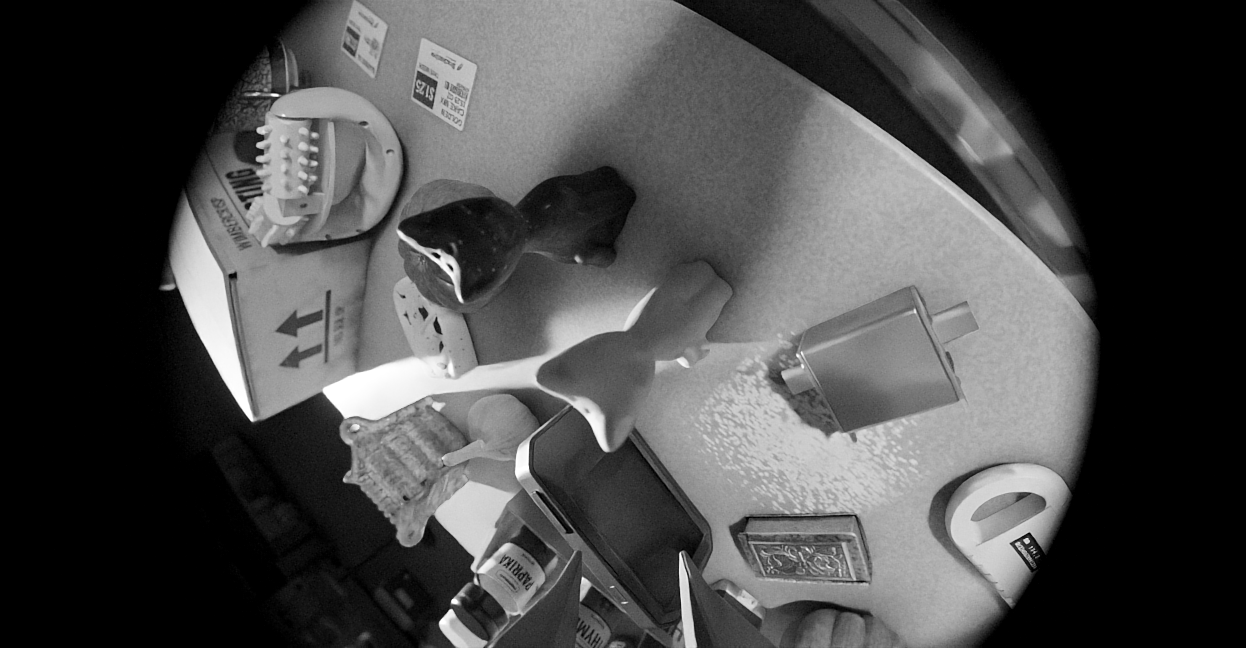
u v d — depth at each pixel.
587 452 0.235
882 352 0.152
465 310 0.250
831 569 0.218
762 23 0.744
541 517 0.328
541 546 0.332
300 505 5.188
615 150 0.207
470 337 0.324
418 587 3.375
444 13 0.223
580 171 0.221
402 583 3.323
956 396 0.144
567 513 0.211
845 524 0.214
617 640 0.385
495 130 0.238
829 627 0.225
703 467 0.259
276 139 0.204
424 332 0.315
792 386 0.190
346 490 3.427
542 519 0.327
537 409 0.320
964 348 0.162
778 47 0.749
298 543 4.822
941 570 0.203
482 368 0.335
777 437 0.225
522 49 0.209
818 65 0.729
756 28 0.753
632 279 0.231
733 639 0.123
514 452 0.291
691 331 0.172
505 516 0.341
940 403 0.148
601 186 0.199
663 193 0.203
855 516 0.217
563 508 0.211
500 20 0.208
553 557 0.335
